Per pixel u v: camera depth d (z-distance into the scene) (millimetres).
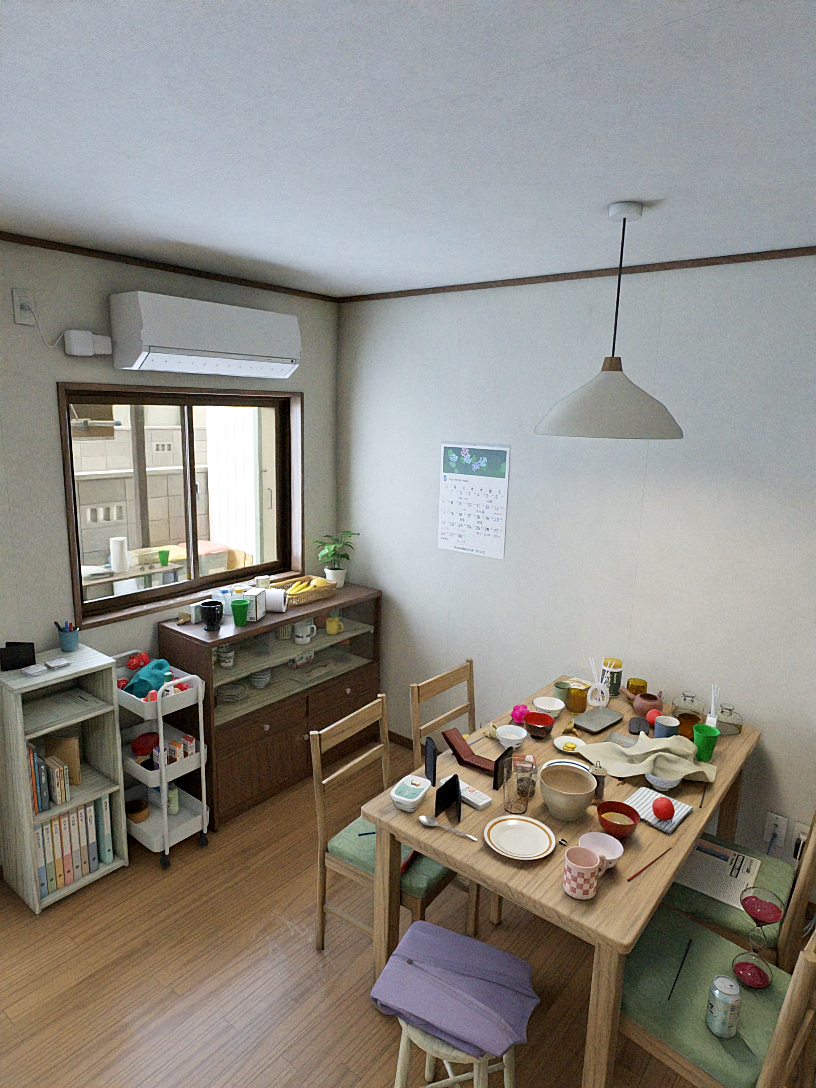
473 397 3144
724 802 2538
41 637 2623
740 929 1907
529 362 2942
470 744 2344
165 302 2592
